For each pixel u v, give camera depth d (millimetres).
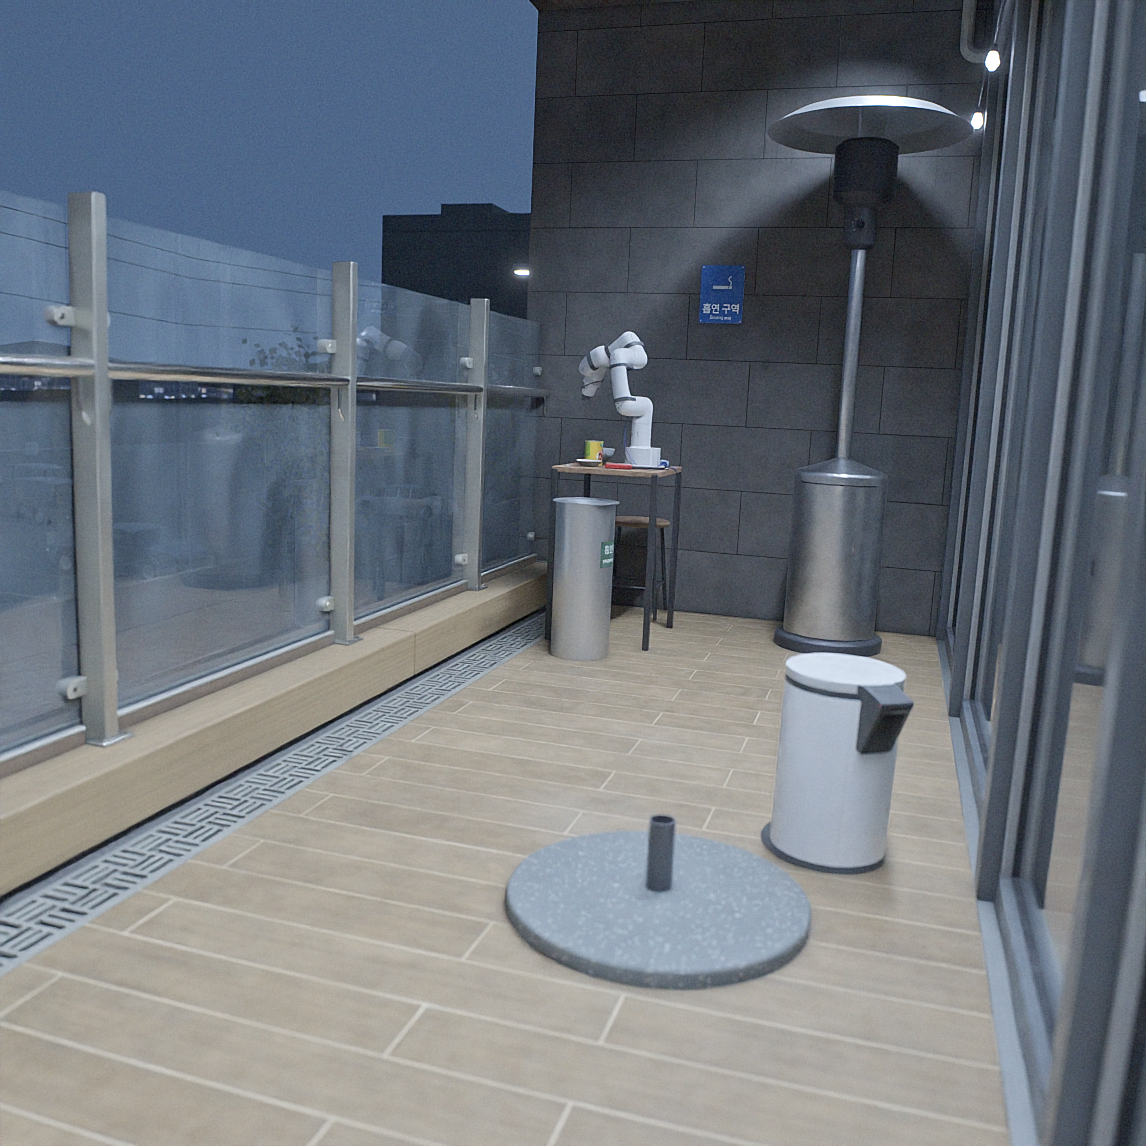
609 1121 1446
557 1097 1492
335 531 3359
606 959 1809
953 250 4502
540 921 1930
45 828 2040
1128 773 1092
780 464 4853
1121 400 1949
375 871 2182
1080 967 1135
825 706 2222
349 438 3298
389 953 1862
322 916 1983
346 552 3358
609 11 4784
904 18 4424
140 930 1895
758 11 4594
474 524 4409
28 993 1677
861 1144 1417
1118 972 1118
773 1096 1513
